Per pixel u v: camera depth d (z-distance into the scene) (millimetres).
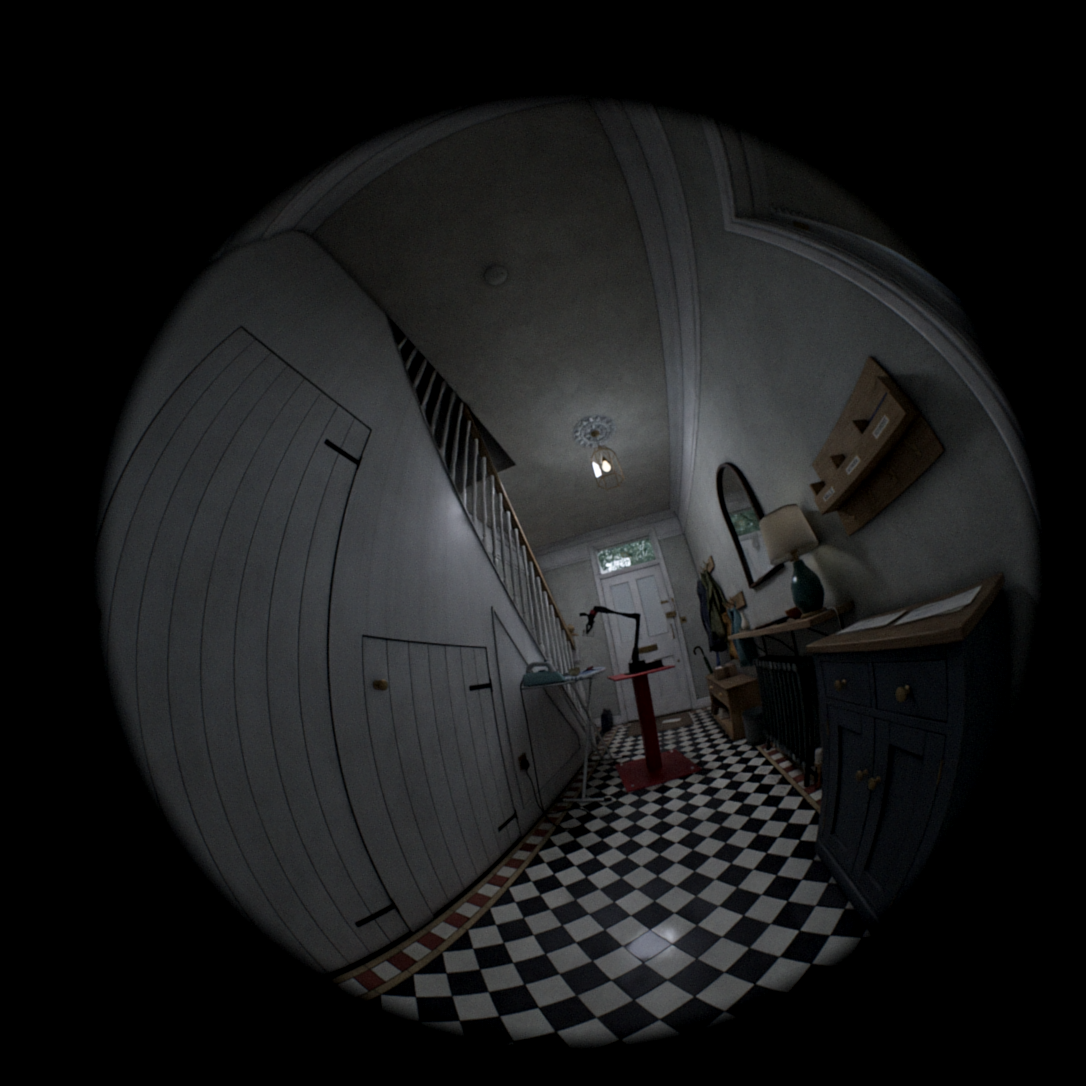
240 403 271
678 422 2135
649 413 2077
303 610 505
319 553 591
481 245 663
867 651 329
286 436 467
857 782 268
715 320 828
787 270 273
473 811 804
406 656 839
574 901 475
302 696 425
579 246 750
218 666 218
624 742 2442
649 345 1437
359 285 609
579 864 710
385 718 659
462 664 1122
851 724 355
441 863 520
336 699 521
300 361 450
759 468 1125
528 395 1764
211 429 197
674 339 1342
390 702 703
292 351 401
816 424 585
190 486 168
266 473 411
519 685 1524
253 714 269
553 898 497
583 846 850
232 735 189
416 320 989
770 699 1240
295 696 405
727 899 305
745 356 791
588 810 1211
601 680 3527
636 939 249
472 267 781
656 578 3672
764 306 486
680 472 2805
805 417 627
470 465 2719
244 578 339
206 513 227
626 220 577
